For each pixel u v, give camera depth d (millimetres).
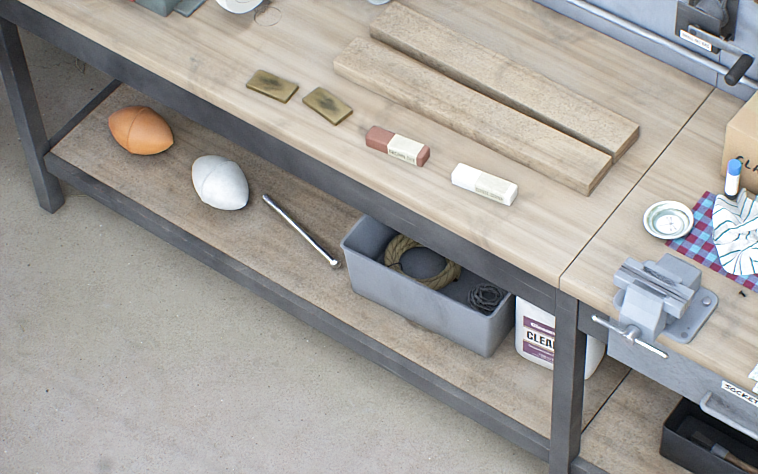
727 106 3742
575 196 3611
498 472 4294
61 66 5204
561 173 3606
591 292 3462
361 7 3973
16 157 4993
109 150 4691
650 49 3832
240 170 4507
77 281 4712
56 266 4746
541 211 3591
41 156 4694
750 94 3729
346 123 3761
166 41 3938
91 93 5130
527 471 4292
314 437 4381
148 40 3943
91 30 3978
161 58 3906
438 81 3770
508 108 3714
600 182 3630
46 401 4481
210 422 4421
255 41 3923
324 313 4333
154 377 4512
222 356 4542
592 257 3514
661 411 4113
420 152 3662
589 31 3894
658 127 3714
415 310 4252
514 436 4121
